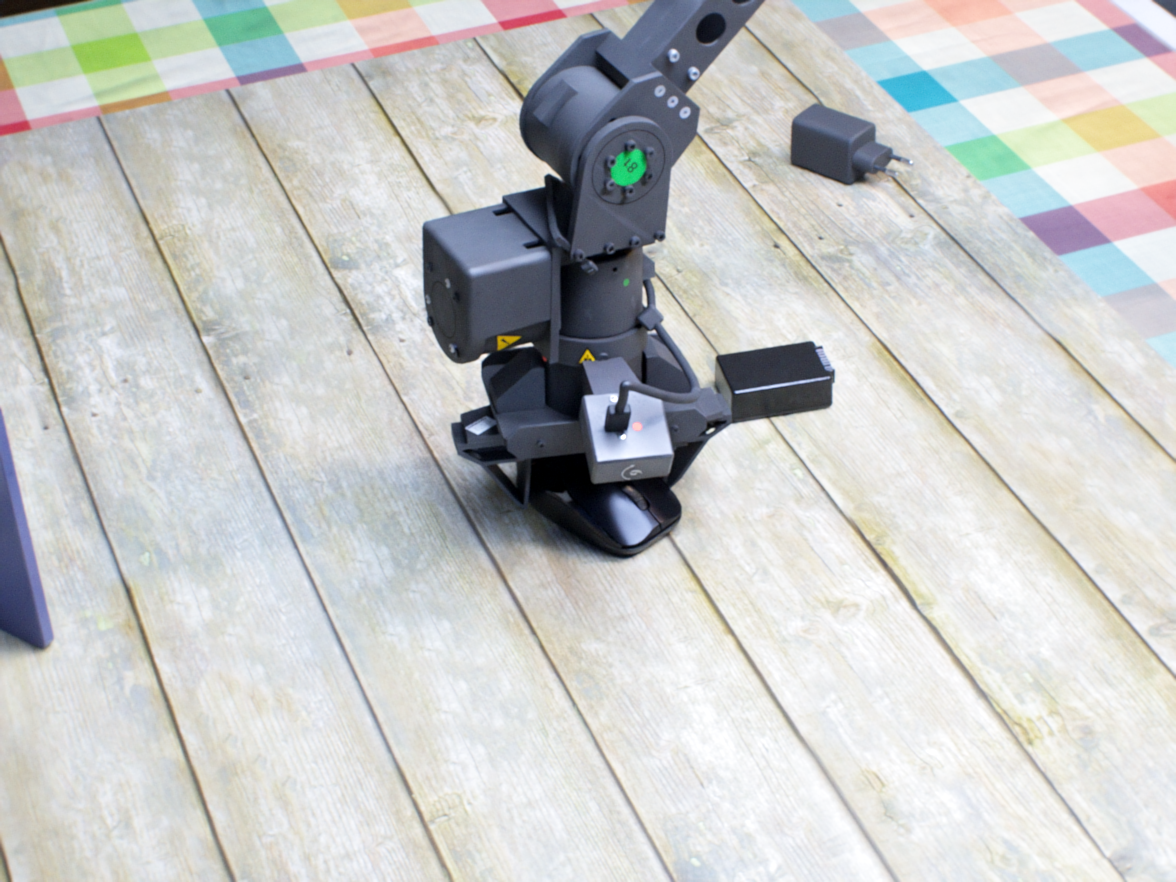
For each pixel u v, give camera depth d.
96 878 1.143
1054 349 1.472
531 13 1.872
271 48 1.839
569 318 1.268
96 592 1.315
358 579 1.317
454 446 1.413
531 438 1.278
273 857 1.150
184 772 1.199
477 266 1.211
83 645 1.280
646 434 1.219
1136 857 1.131
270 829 1.165
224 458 1.411
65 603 1.309
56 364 1.497
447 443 1.415
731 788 1.177
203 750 1.211
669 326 1.507
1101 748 1.190
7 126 1.753
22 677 1.261
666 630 1.273
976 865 1.130
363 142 1.711
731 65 1.786
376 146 1.706
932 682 1.234
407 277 1.564
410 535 1.346
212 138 1.724
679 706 1.226
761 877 1.129
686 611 1.285
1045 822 1.151
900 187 1.635
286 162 1.692
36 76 1.815
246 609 1.299
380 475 1.392
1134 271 1.544
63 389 1.474
